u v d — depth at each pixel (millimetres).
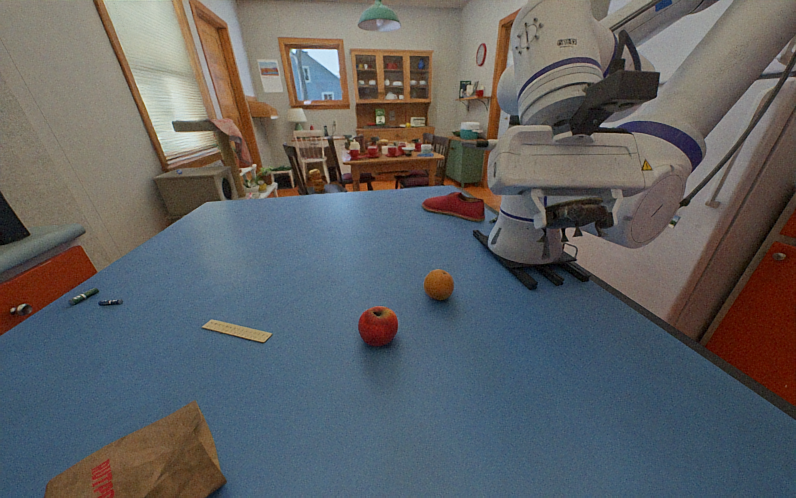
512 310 587
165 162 1872
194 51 2430
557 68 322
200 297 648
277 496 309
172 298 646
